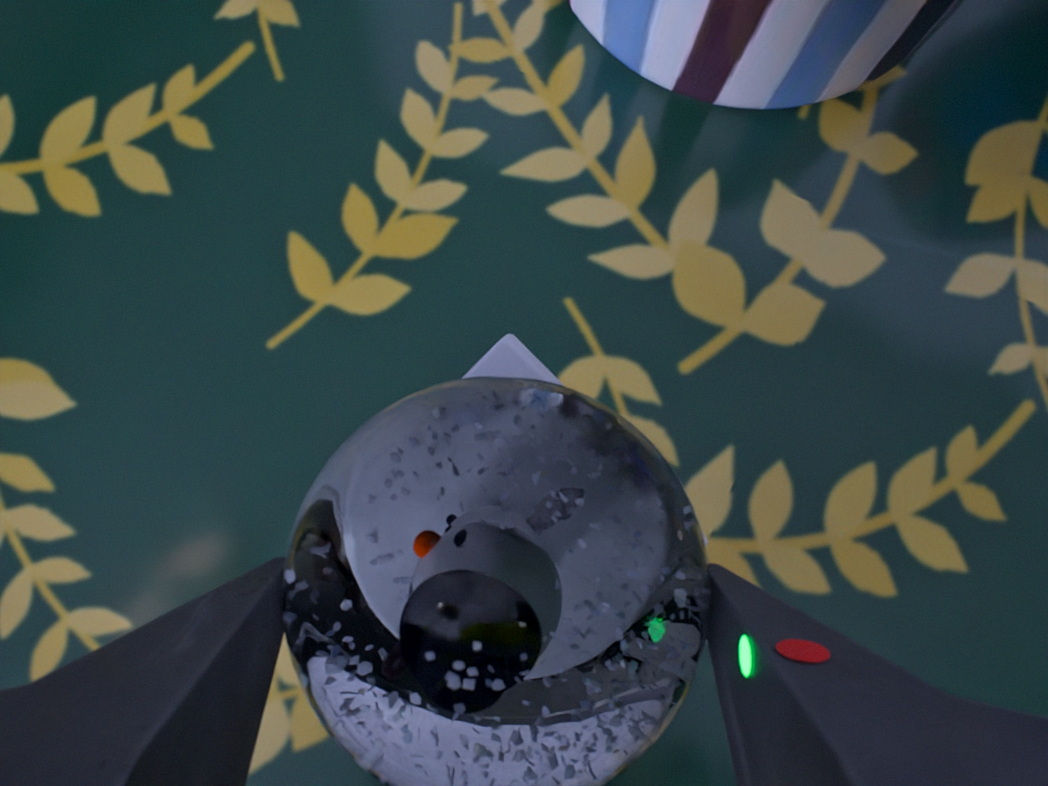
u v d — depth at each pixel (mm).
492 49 287
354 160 282
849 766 76
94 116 284
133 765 73
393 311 275
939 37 289
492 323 274
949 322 275
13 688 86
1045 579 264
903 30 239
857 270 277
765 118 285
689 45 249
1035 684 260
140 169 281
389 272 277
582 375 272
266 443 269
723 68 254
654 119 284
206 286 276
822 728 82
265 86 285
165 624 102
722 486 268
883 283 277
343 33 288
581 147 283
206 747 92
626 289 276
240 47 287
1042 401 272
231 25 288
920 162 283
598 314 275
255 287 276
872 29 232
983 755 77
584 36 288
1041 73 287
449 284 276
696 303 276
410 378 272
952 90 286
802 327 275
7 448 268
